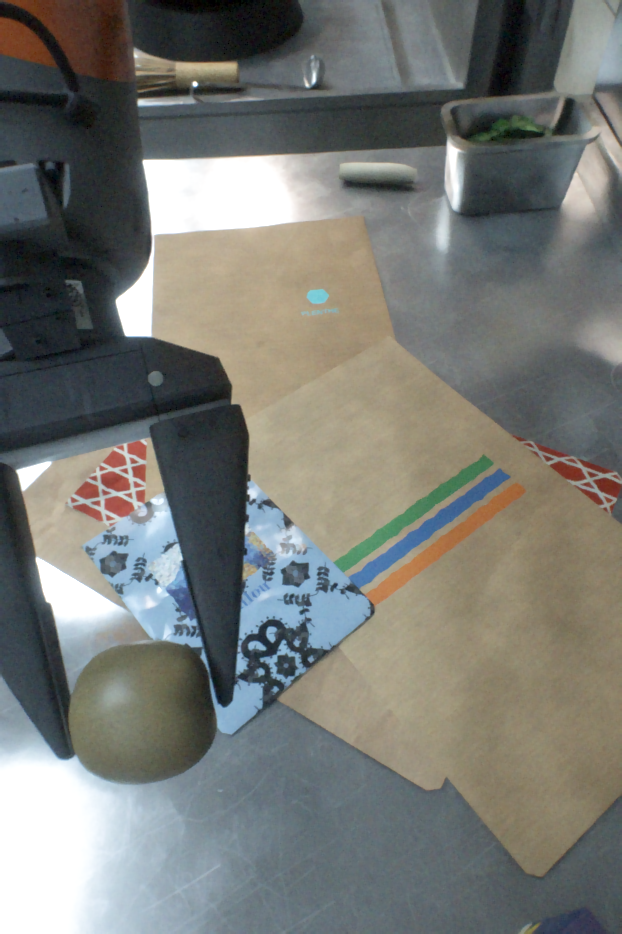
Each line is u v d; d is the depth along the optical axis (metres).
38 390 0.251
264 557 0.601
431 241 0.861
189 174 0.960
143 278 0.832
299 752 0.511
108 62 0.271
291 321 0.780
